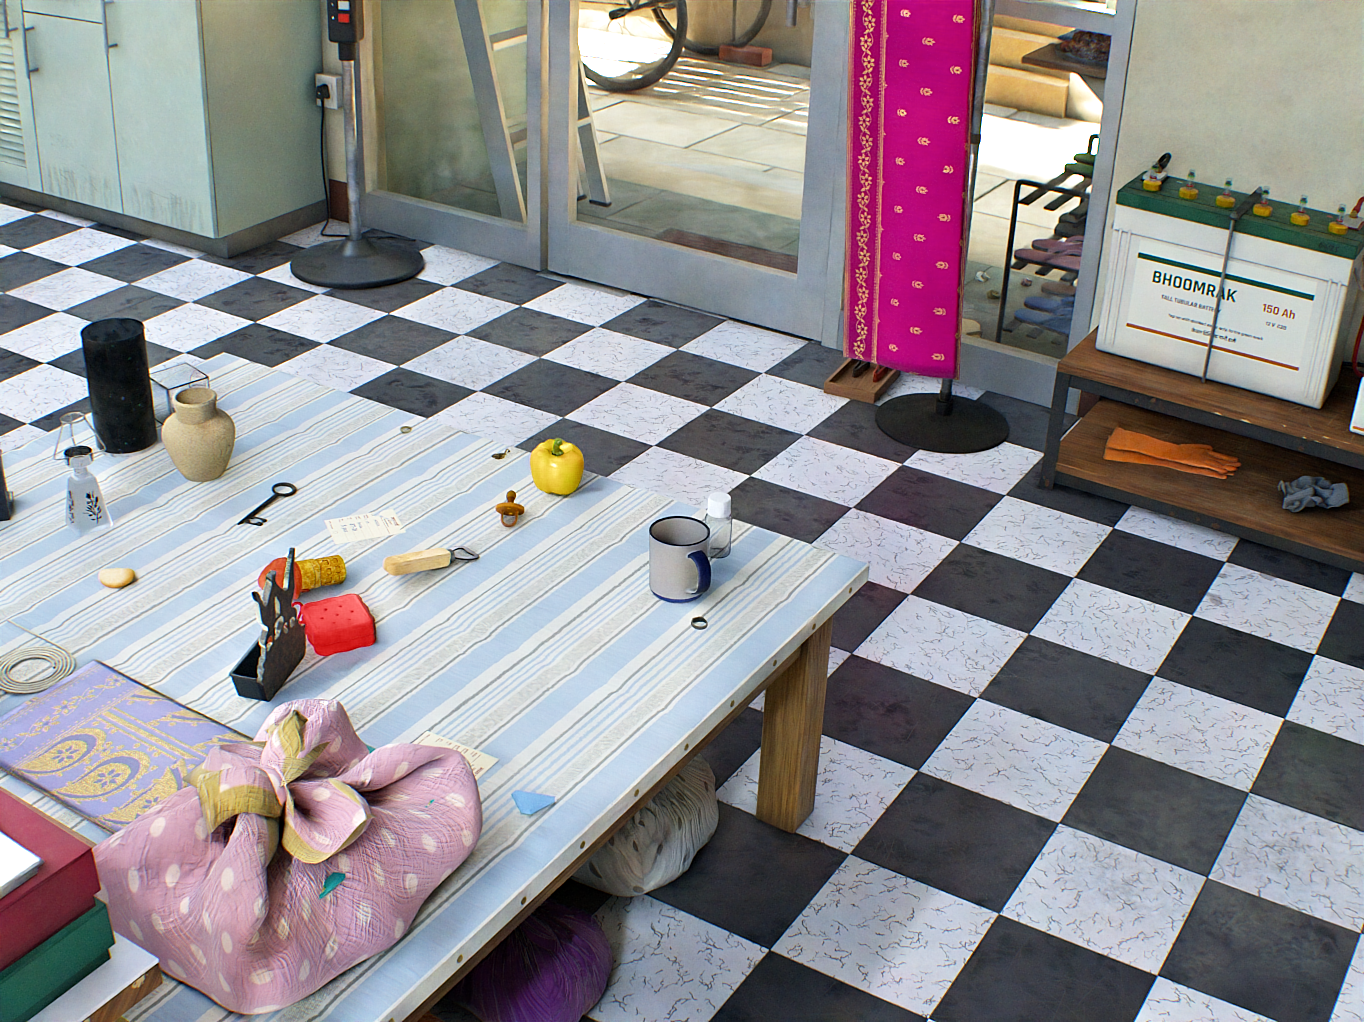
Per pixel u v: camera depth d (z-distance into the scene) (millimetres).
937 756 2689
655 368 4030
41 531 2308
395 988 1565
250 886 1475
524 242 4580
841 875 2420
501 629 2140
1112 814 2568
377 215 4836
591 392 3891
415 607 2183
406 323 4223
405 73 4879
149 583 2198
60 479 2450
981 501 3488
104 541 2291
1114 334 3438
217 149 4441
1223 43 3342
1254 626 3084
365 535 2339
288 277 4489
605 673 2063
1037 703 2834
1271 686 2904
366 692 2001
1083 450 3571
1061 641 3013
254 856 1495
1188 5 3348
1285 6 3239
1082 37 3752
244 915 1461
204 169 4443
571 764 1900
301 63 4622
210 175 4450
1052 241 4156
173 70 4351
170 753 1852
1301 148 3345
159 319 4195
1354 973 2252
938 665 2928
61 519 2341
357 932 1566
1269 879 2434
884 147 3594
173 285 4412
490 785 1853
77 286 4389
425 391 3859
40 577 2198
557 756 1908
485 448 2599
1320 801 2608
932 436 3724
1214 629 3070
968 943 2299
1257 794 2622
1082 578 3219
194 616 2132
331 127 4786
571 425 3728
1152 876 2437
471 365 4002
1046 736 2749
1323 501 3362
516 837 1779
